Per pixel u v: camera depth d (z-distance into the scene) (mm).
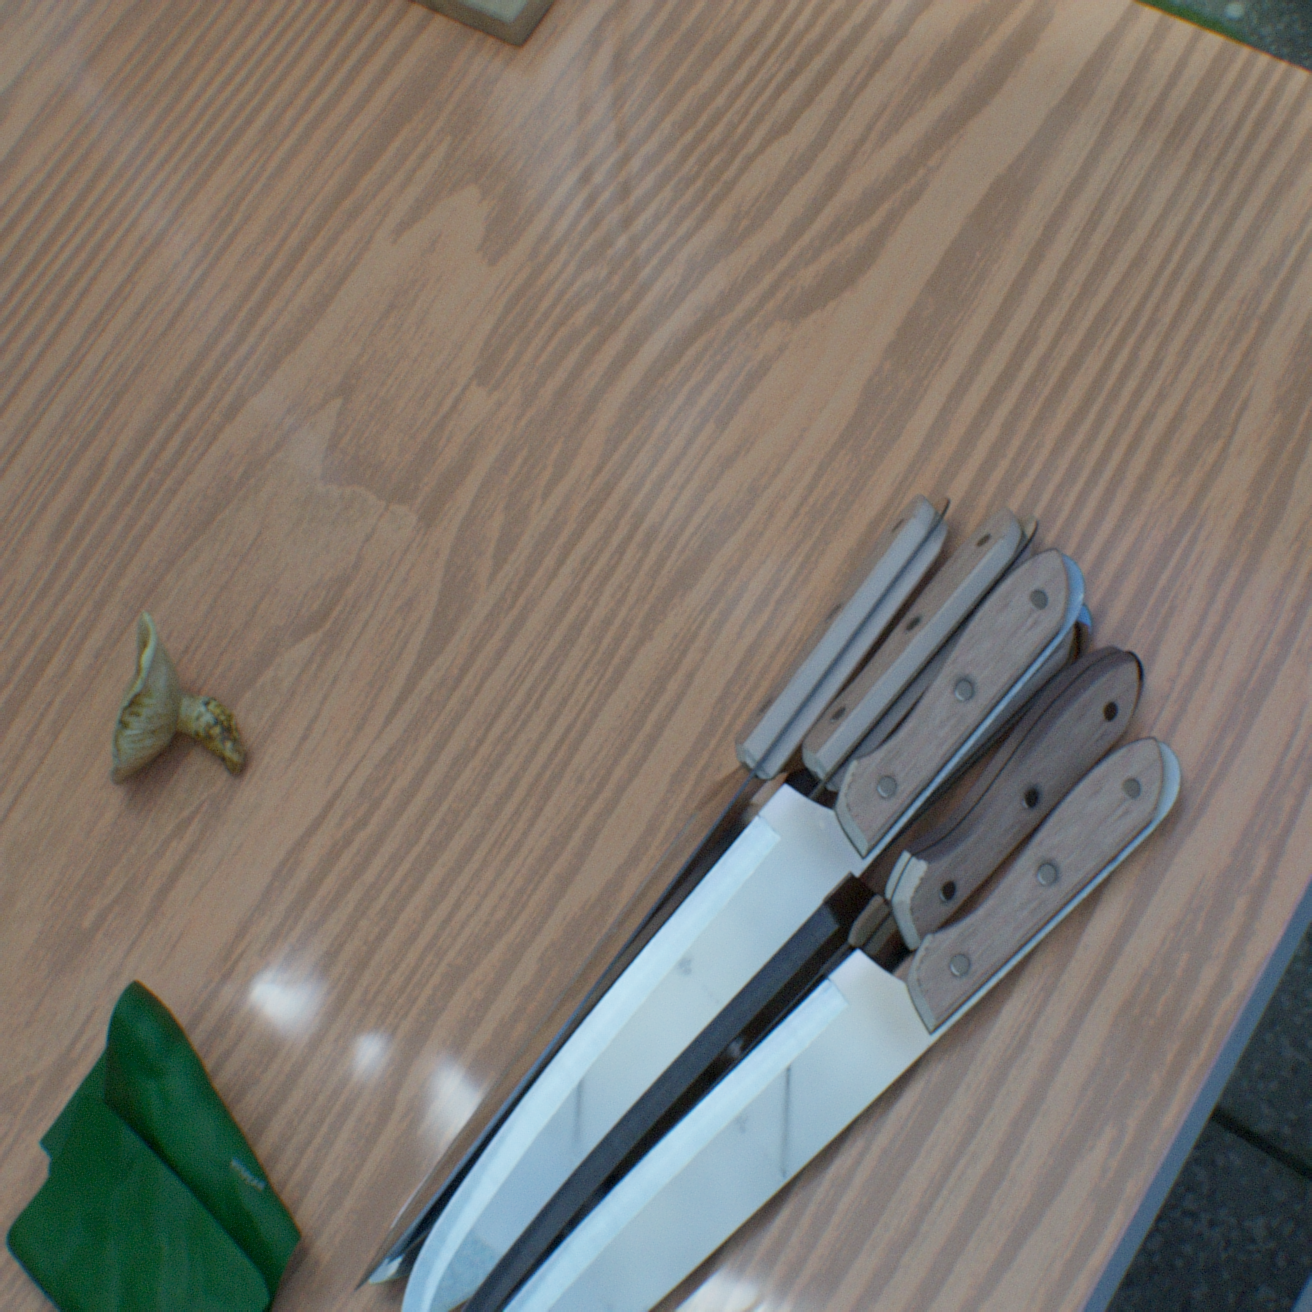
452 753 1012
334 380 1116
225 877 1014
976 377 1027
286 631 1061
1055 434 1005
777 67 1131
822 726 946
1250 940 888
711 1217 884
